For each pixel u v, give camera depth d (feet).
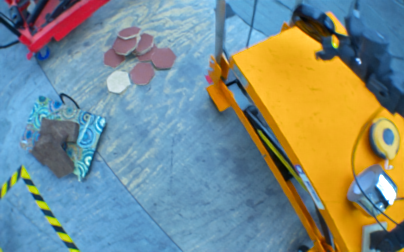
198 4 4.626
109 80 4.089
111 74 4.120
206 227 3.568
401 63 4.510
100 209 3.568
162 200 3.652
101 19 4.481
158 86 4.130
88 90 4.074
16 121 3.874
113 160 3.781
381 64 1.323
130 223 3.536
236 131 3.974
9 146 3.744
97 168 3.735
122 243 3.445
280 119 2.221
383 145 2.042
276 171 3.174
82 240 3.415
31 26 3.641
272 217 3.631
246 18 4.561
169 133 3.928
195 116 4.015
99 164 3.754
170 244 3.478
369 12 4.856
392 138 2.065
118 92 4.036
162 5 4.595
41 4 3.783
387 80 1.276
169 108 4.036
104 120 3.762
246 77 2.319
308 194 3.738
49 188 3.602
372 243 1.814
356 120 2.250
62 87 4.076
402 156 2.166
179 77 4.185
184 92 4.117
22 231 3.362
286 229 3.583
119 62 4.186
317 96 2.298
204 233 3.542
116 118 3.961
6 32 4.404
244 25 4.525
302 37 2.477
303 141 2.174
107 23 4.455
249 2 4.681
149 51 4.257
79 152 3.616
